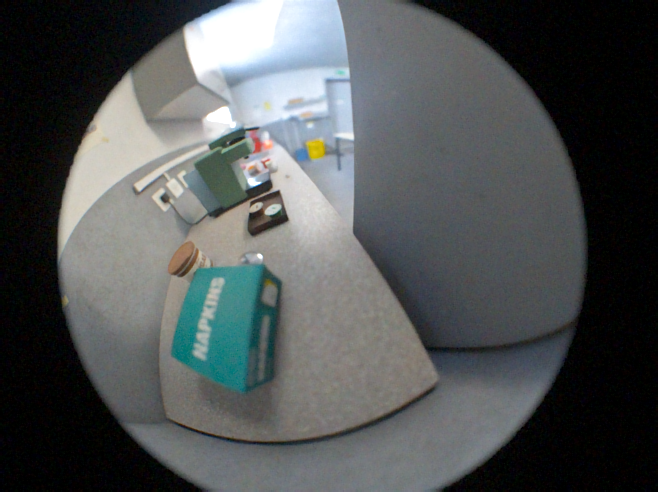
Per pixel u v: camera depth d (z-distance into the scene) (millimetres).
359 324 178
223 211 456
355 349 158
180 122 361
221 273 182
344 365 147
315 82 1880
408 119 110
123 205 141
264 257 278
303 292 220
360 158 256
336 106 2647
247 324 132
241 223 373
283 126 2560
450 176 104
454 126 67
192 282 181
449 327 164
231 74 926
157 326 192
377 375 131
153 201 266
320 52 931
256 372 116
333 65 1513
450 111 60
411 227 205
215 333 127
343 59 1222
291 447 77
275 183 504
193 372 140
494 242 77
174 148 358
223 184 370
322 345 168
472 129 53
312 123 2755
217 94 348
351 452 56
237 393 127
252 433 85
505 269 68
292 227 319
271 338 168
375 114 150
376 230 329
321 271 239
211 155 284
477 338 105
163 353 154
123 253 142
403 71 64
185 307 153
